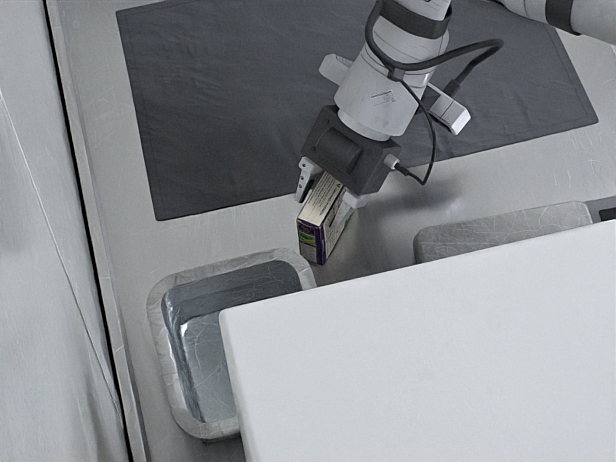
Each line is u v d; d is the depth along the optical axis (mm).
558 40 1573
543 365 911
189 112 1541
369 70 1310
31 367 707
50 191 1072
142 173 1503
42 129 1132
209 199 1481
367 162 1341
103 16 1618
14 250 749
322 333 929
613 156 1491
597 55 1561
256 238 1455
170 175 1498
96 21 1614
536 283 942
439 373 911
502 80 1547
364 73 1314
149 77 1568
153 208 1478
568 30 1217
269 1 1619
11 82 953
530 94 1536
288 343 926
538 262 951
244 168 1500
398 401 902
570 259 951
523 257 953
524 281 943
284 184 1488
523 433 887
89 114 1546
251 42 1589
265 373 915
